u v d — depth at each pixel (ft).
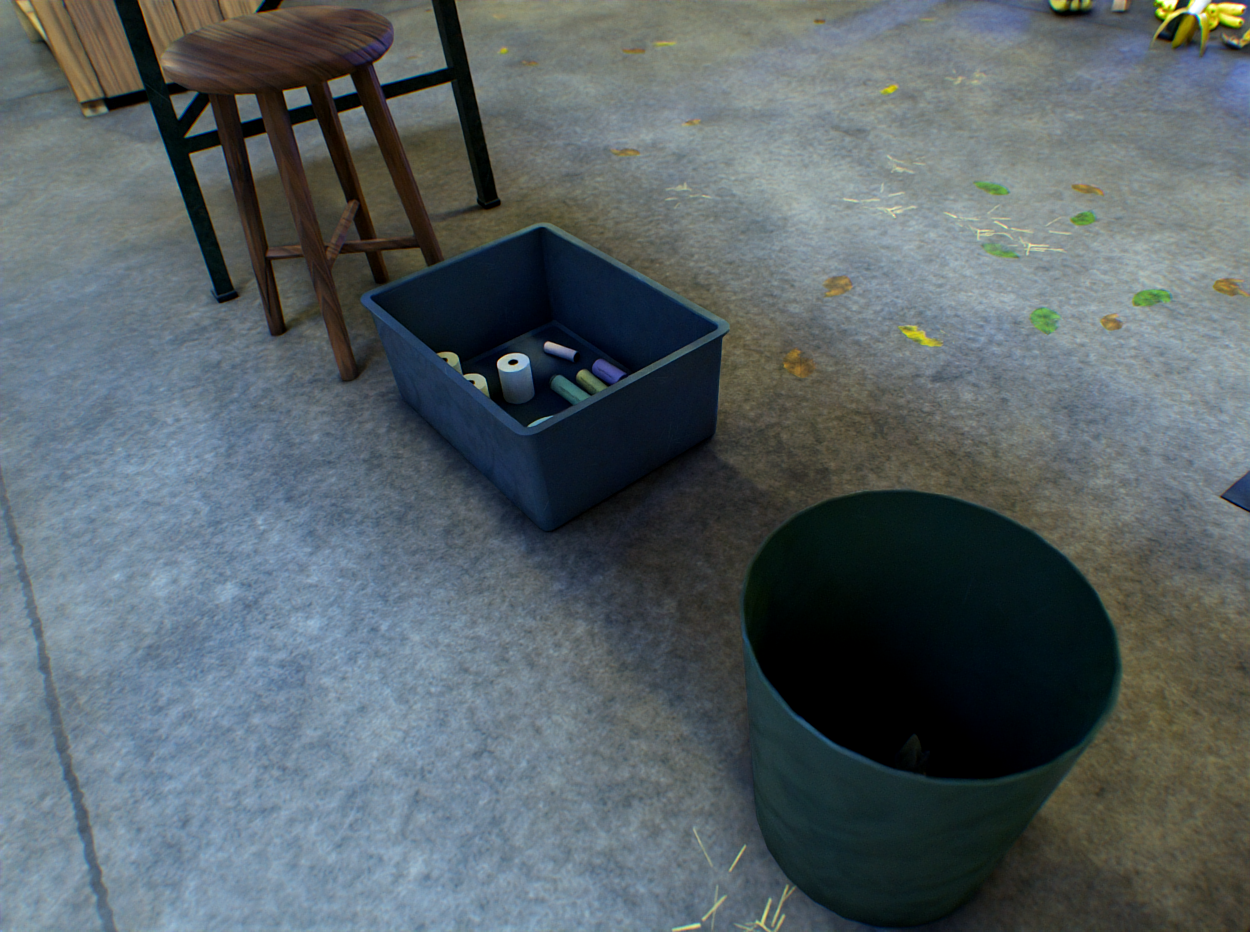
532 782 2.627
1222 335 4.149
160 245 5.565
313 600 3.225
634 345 4.026
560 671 2.923
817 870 2.161
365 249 4.362
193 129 7.175
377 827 2.548
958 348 4.195
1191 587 3.035
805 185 5.673
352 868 2.461
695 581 3.187
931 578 2.366
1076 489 3.429
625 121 6.731
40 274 5.357
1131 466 3.509
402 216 5.678
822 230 5.189
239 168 4.032
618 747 2.698
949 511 2.215
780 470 3.613
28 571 3.425
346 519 3.543
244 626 3.150
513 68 7.897
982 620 2.328
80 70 7.310
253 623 3.159
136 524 3.595
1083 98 6.531
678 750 2.678
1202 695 2.716
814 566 2.331
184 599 3.266
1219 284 4.475
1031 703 2.231
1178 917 2.241
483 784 2.631
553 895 2.373
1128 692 2.739
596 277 4.029
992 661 2.354
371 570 3.322
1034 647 2.185
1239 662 2.798
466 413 3.439
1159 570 3.100
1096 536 3.238
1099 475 3.481
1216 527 3.237
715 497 3.514
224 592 3.281
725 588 3.153
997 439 3.680
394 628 3.103
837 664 2.632
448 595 3.205
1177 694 2.724
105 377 4.443
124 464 3.898
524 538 3.403
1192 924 2.227
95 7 7.152
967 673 2.458
